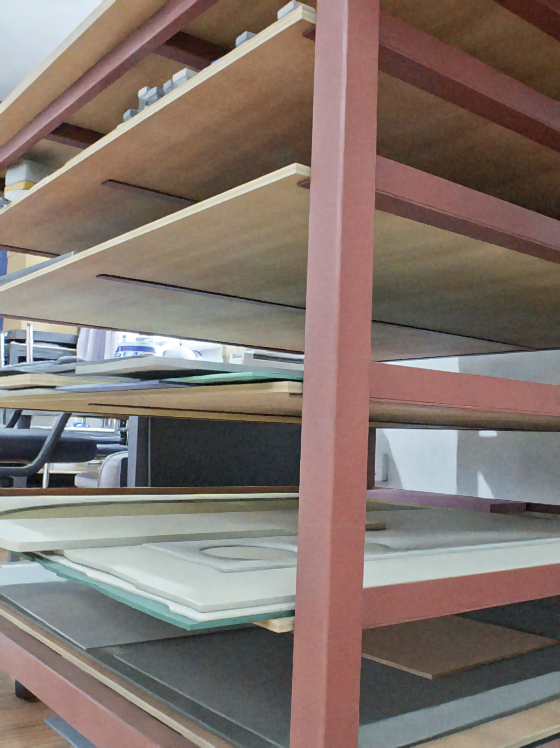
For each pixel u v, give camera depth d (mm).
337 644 578
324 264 607
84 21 947
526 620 1295
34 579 1484
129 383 752
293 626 610
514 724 826
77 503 1346
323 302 604
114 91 1115
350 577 589
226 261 964
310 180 640
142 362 681
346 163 604
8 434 1955
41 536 835
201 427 2086
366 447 605
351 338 599
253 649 1062
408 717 817
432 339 1616
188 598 606
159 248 908
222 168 1018
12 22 3505
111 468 2044
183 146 944
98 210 1235
